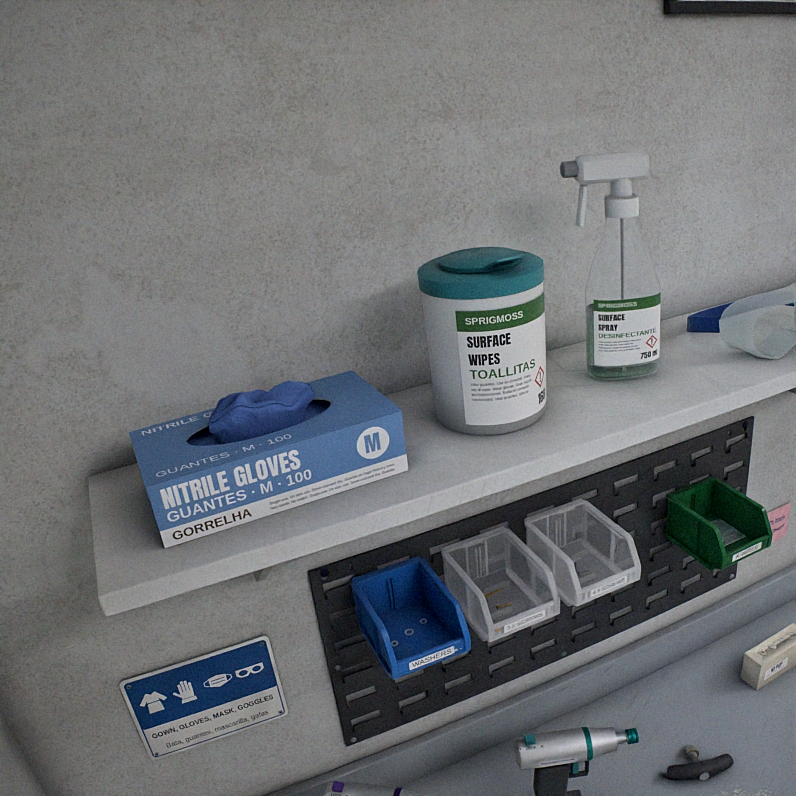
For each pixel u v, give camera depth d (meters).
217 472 0.647
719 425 1.166
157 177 0.726
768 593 1.361
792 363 0.853
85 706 0.900
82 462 0.795
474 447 0.759
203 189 0.748
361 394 0.748
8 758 0.820
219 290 0.791
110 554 0.651
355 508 0.679
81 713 0.901
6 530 0.786
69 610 0.848
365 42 0.756
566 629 1.182
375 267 0.850
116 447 0.805
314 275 0.826
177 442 0.695
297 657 1.000
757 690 1.220
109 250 0.732
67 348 0.749
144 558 0.640
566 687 1.213
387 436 0.708
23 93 0.650
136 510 0.718
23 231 0.693
